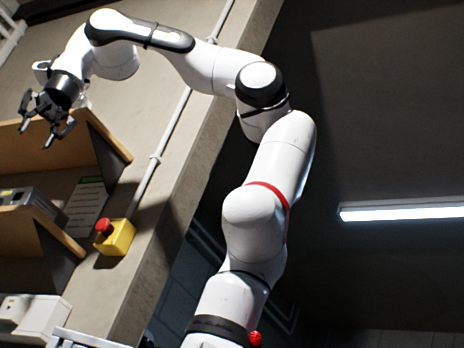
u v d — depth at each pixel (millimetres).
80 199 2087
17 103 2696
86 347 1138
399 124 2983
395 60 2710
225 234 1379
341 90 2933
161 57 2367
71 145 2108
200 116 2053
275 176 1445
